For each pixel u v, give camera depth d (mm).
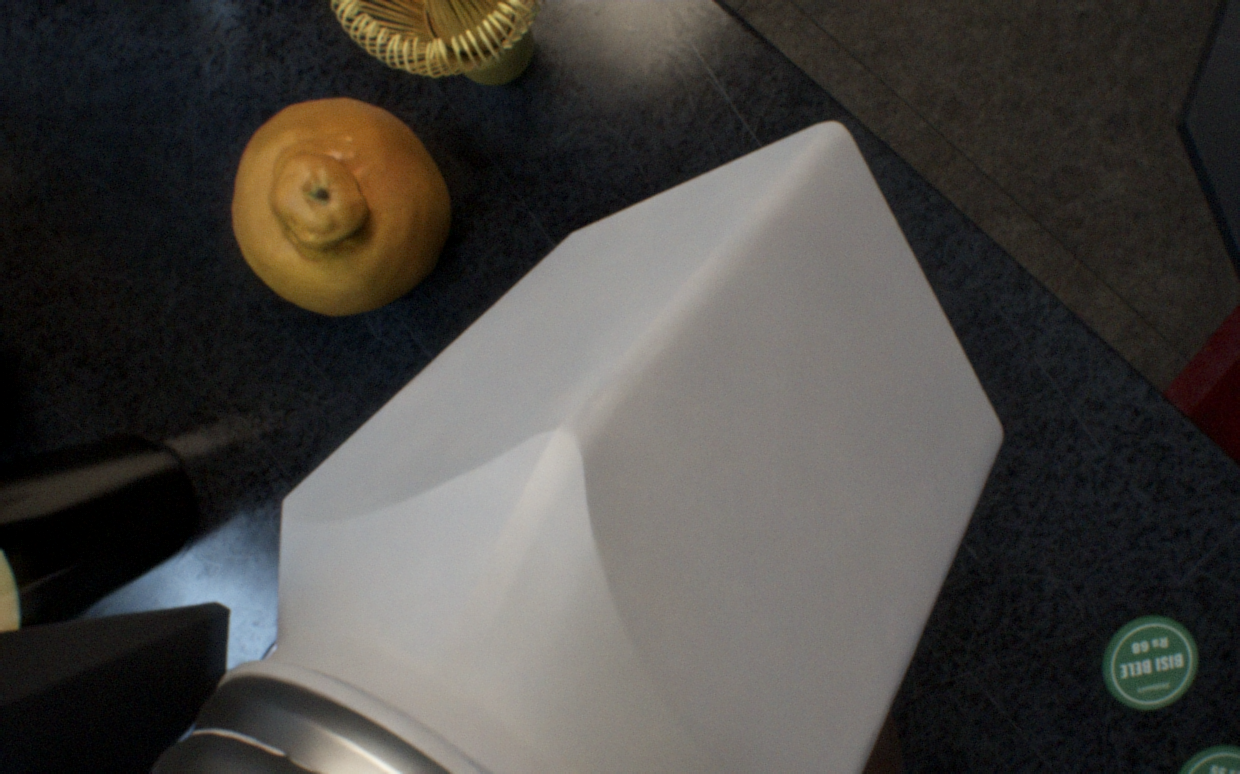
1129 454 392
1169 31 1371
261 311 384
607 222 132
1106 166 1392
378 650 77
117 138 376
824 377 100
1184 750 406
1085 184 1395
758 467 90
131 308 384
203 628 87
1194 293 1413
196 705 91
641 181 379
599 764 75
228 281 383
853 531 98
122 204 379
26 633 75
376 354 386
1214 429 1431
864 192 112
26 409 388
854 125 378
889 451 106
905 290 114
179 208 379
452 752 70
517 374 94
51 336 385
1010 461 392
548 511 75
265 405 388
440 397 103
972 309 385
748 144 378
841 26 1369
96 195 379
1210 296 1413
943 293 385
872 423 104
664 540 80
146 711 84
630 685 76
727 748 81
